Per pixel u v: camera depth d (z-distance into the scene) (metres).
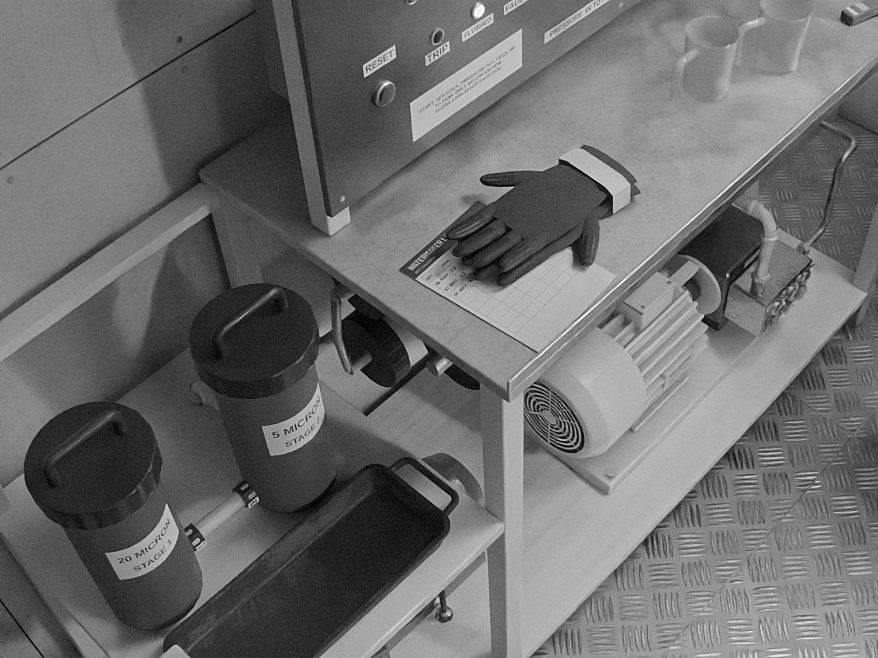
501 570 1.640
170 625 1.425
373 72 1.341
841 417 2.333
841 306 2.373
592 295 1.387
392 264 1.435
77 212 1.466
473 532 1.520
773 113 1.592
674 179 1.512
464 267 1.424
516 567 1.655
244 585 1.453
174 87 1.480
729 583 2.108
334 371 2.121
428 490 1.564
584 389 1.963
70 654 1.954
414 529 1.522
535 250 1.397
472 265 1.425
